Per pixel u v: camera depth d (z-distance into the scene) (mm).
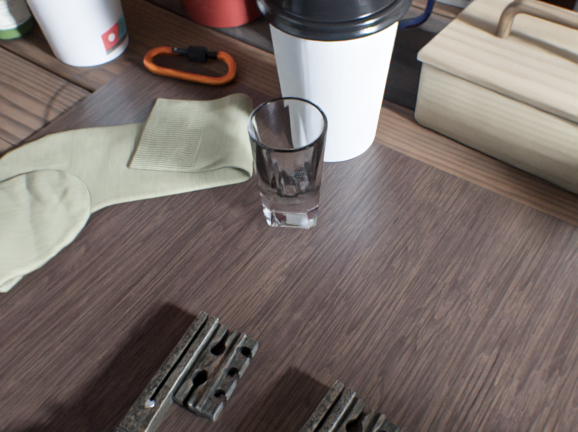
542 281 385
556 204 425
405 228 415
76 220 428
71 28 513
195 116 489
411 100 499
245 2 555
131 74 532
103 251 415
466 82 425
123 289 395
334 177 447
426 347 360
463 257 398
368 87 407
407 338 364
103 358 366
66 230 423
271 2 374
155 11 593
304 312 378
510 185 437
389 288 386
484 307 375
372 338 365
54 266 409
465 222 416
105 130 486
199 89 517
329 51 374
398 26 523
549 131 408
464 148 462
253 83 521
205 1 550
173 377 339
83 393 353
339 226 419
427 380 348
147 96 513
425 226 415
